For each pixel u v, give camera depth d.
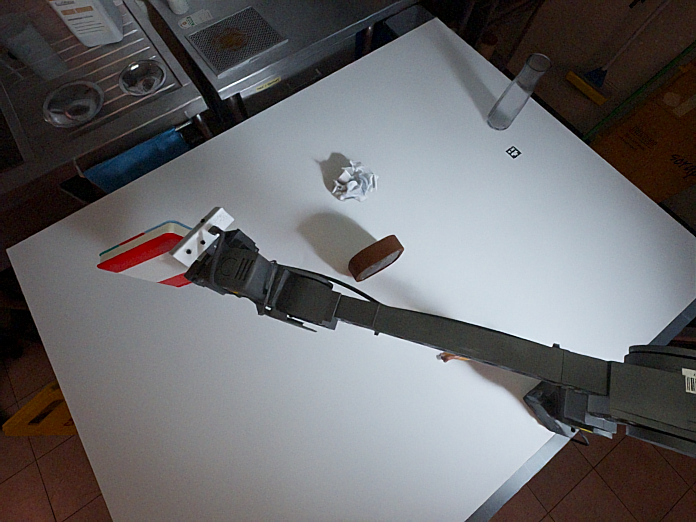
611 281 0.790
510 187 0.878
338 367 0.724
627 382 0.250
